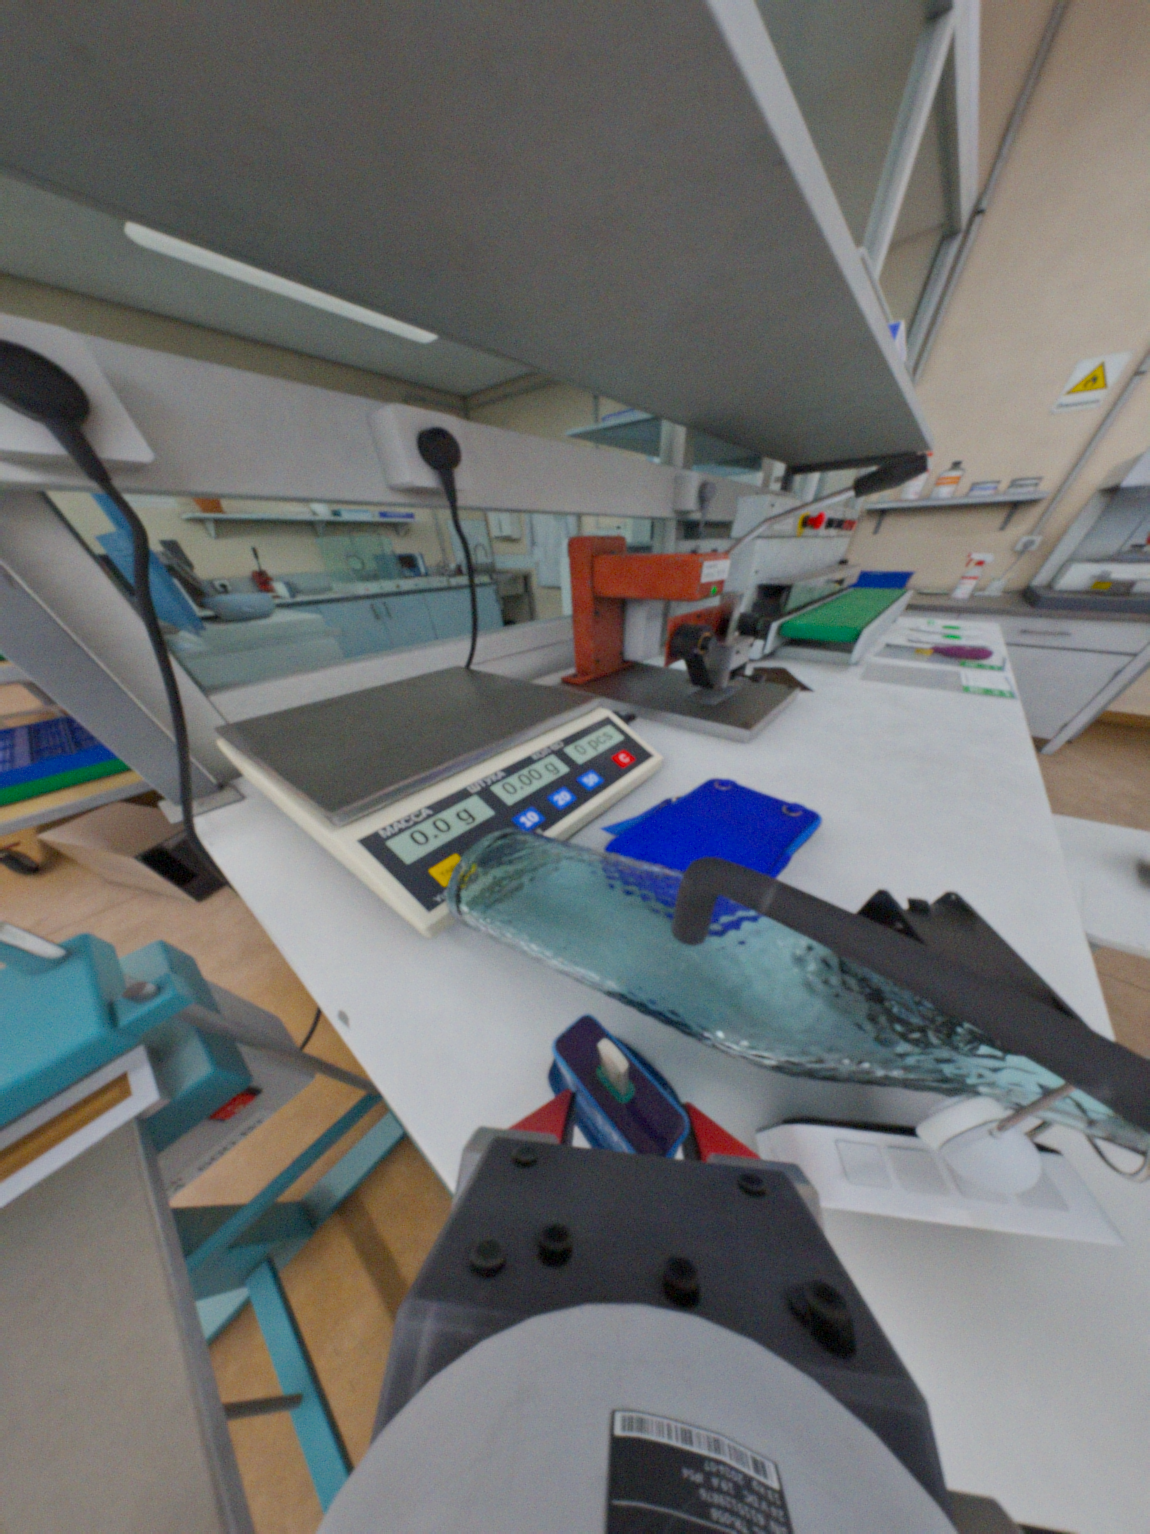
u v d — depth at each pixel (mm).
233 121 202
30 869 1277
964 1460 112
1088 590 1657
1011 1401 119
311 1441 401
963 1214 123
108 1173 186
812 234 288
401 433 357
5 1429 132
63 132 205
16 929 201
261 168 227
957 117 1132
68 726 1630
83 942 228
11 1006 196
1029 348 1645
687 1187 85
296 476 349
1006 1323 131
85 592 333
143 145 213
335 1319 536
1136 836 631
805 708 610
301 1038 846
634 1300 60
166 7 160
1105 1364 124
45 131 205
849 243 319
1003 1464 111
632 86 192
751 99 199
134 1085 217
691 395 599
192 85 186
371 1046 209
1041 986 164
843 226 302
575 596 602
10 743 1529
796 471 1209
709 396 605
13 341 210
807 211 268
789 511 468
